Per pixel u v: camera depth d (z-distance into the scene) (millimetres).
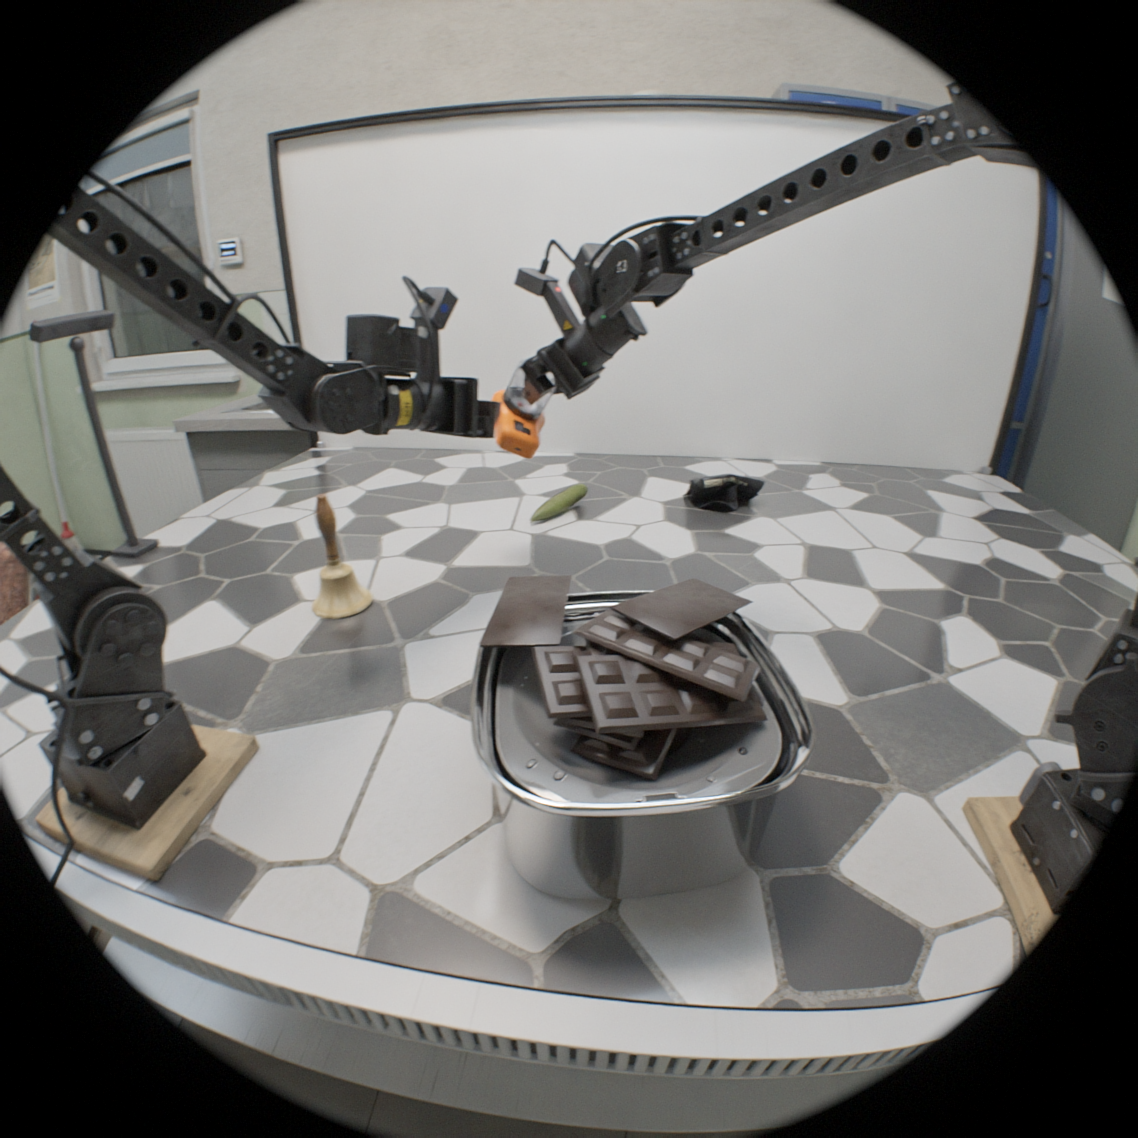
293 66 1630
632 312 638
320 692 565
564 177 1147
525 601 473
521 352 1333
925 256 1113
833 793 442
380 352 526
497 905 360
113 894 341
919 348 1202
